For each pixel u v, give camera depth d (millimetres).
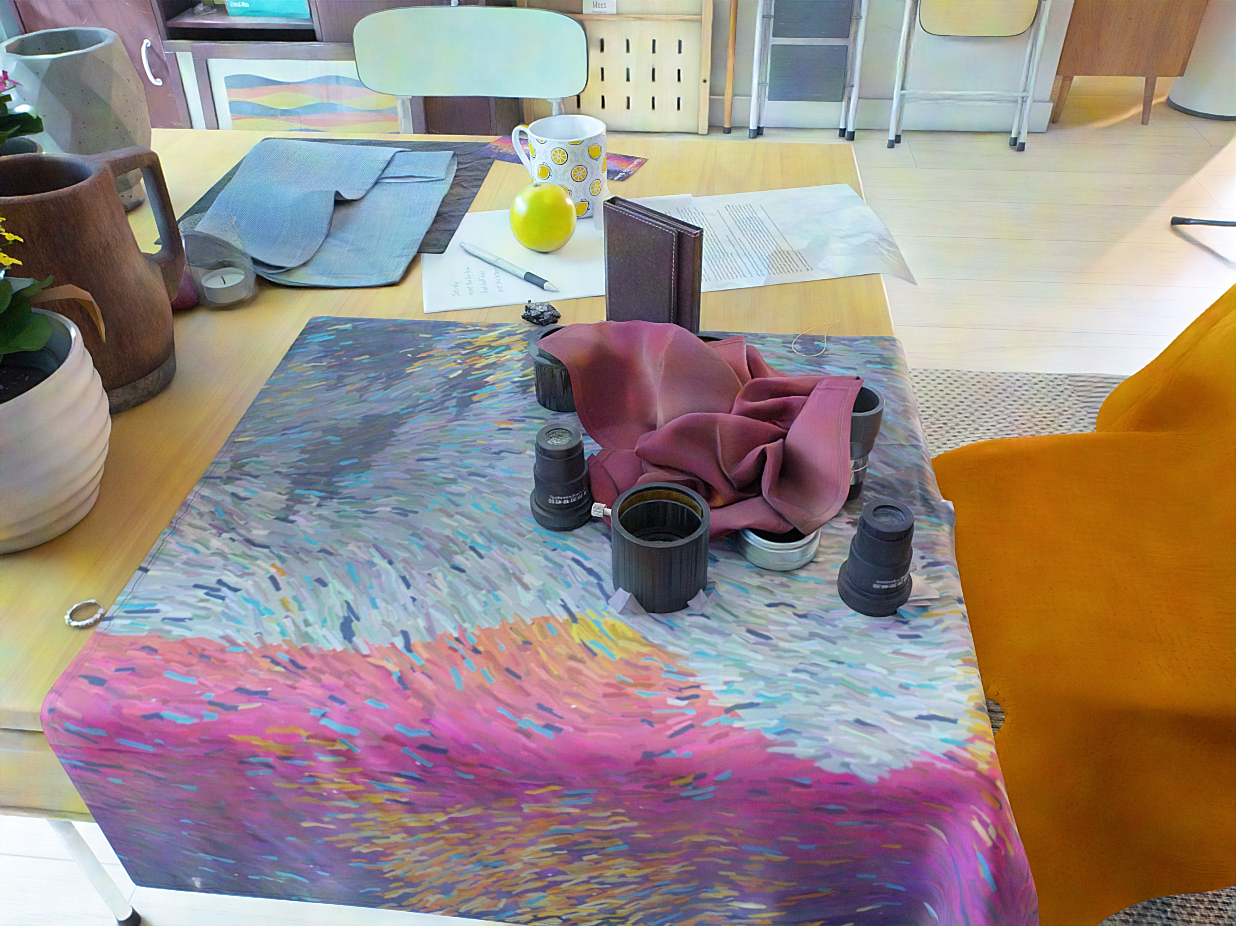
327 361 829
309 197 1021
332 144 1172
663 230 753
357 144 1221
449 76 1610
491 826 564
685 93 3259
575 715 537
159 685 558
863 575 581
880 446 725
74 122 978
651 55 3196
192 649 581
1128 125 3344
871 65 3231
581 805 543
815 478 644
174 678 563
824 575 621
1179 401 1145
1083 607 973
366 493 691
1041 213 2805
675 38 3156
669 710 540
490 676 562
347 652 578
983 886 512
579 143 990
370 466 715
